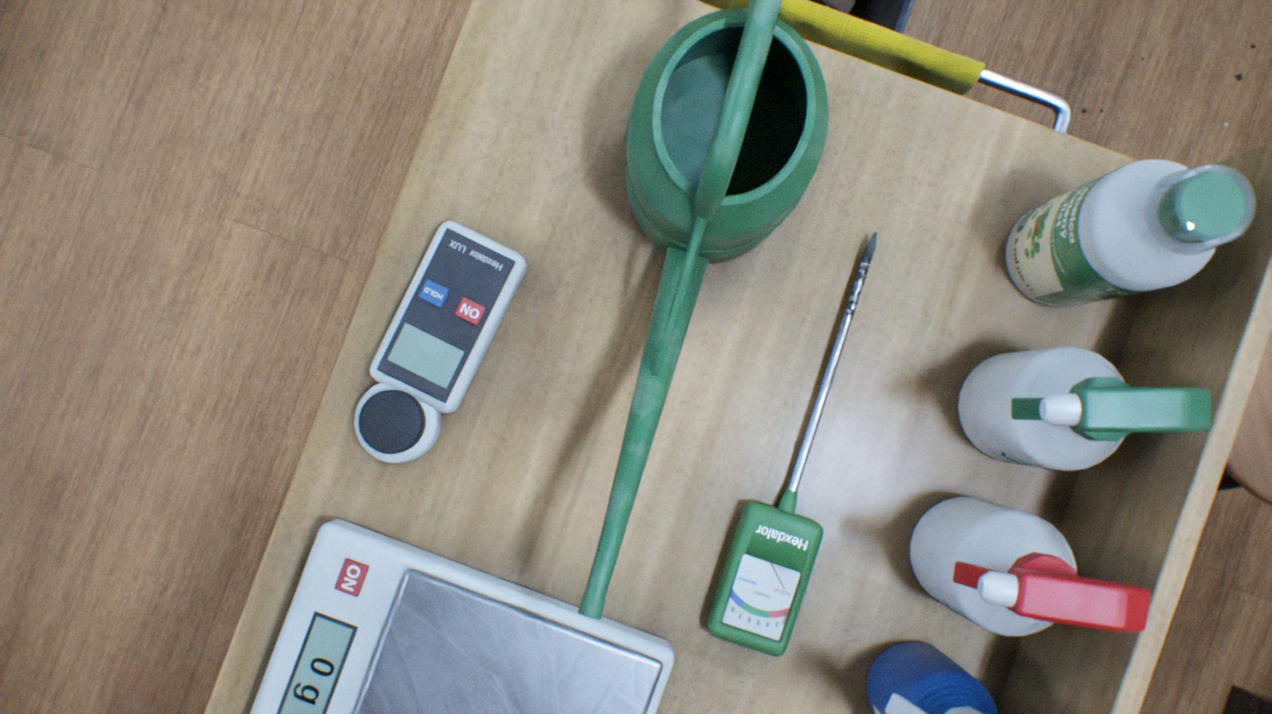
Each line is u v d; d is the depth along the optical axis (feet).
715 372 2.678
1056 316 2.680
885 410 2.673
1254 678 5.504
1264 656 5.508
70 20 5.635
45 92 5.623
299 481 2.672
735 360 2.679
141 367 5.575
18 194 5.606
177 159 5.610
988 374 2.512
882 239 2.687
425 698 2.485
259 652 2.659
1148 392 1.984
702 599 2.660
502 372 2.679
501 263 2.597
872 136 2.696
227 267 5.590
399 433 2.549
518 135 2.699
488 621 2.490
